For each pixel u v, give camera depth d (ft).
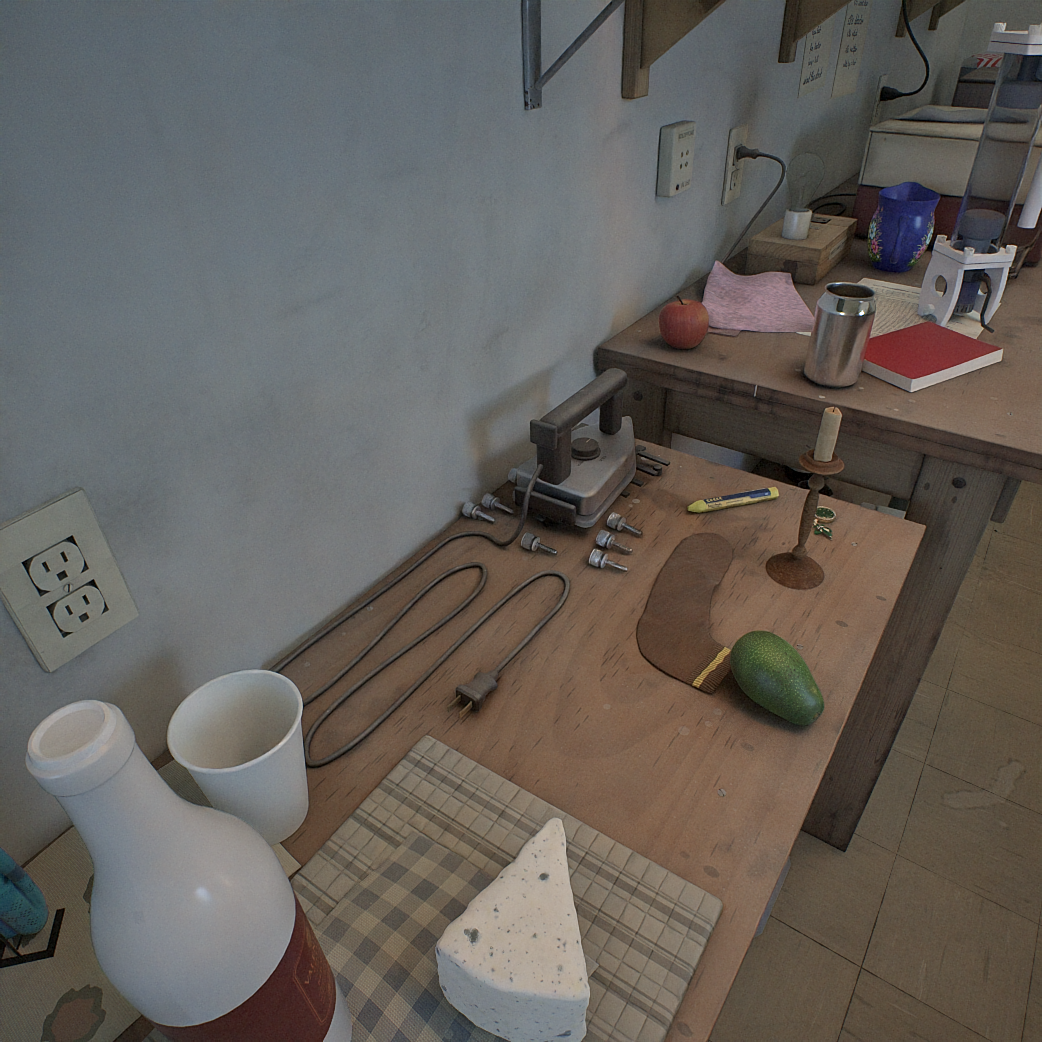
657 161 3.289
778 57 4.063
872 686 3.535
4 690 1.598
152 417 1.689
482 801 1.800
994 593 5.984
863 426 2.797
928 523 2.967
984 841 4.259
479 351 2.649
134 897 0.927
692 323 3.131
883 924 3.905
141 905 0.930
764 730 1.989
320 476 2.195
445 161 2.200
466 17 2.080
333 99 1.810
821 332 2.809
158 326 1.630
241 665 2.173
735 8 3.441
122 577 1.740
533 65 2.352
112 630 1.759
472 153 2.285
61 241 1.409
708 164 3.746
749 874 1.666
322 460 2.181
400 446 2.456
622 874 1.638
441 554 2.662
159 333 1.637
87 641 1.713
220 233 1.680
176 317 1.658
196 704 1.700
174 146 1.529
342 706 2.106
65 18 1.291
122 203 1.480
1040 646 5.490
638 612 2.382
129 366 1.604
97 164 1.417
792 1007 3.599
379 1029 1.397
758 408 3.018
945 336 3.176
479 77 2.202
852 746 3.800
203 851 0.983
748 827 1.760
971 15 8.262
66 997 1.490
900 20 5.886
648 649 2.237
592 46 2.615
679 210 3.637
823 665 2.170
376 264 2.107
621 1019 1.401
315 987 1.196
